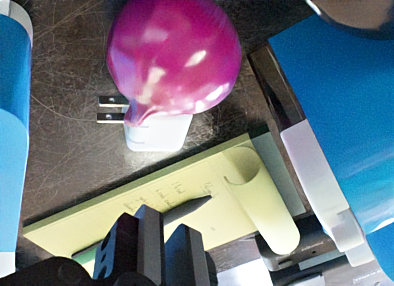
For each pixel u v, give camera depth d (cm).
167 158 33.2
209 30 19.8
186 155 33.4
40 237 36.2
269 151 33.8
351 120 21.6
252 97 30.3
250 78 29.0
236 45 21.0
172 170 33.4
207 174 34.3
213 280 14.3
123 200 34.6
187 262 13.7
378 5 17.1
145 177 34.0
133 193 34.2
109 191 34.6
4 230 22.8
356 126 21.4
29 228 35.6
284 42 26.1
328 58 24.0
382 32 18.4
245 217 40.2
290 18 26.0
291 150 22.5
